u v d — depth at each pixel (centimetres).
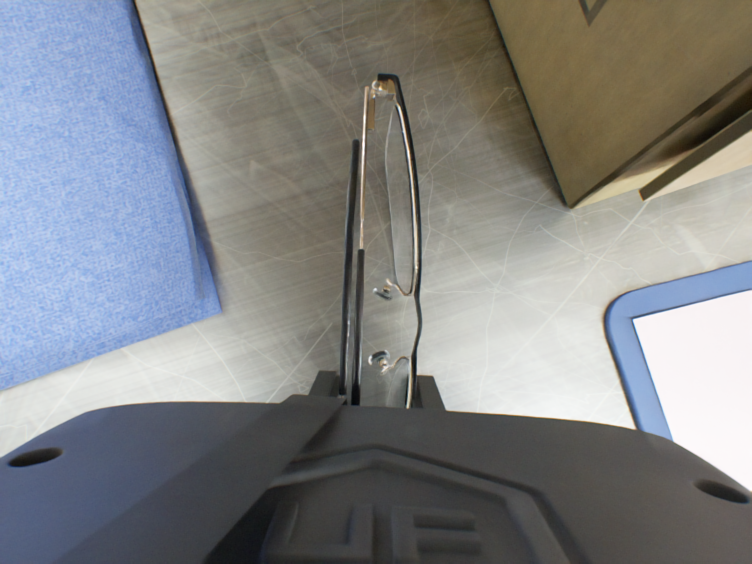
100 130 18.7
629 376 18.1
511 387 18.3
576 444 8.1
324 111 19.5
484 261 18.9
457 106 19.6
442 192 19.2
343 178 19.2
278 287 18.7
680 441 17.8
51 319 17.7
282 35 19.9
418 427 8.4
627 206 19.2
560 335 18.6
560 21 15.8
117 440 7.7
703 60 11.3
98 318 17.5
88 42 19.4
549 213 19.2
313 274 18.8
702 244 19.1
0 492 6.4
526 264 18.9
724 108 12.0
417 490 6.5
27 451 7.5
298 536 5.5
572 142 17.2
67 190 18.2
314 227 19.0
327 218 19.0
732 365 18.2
